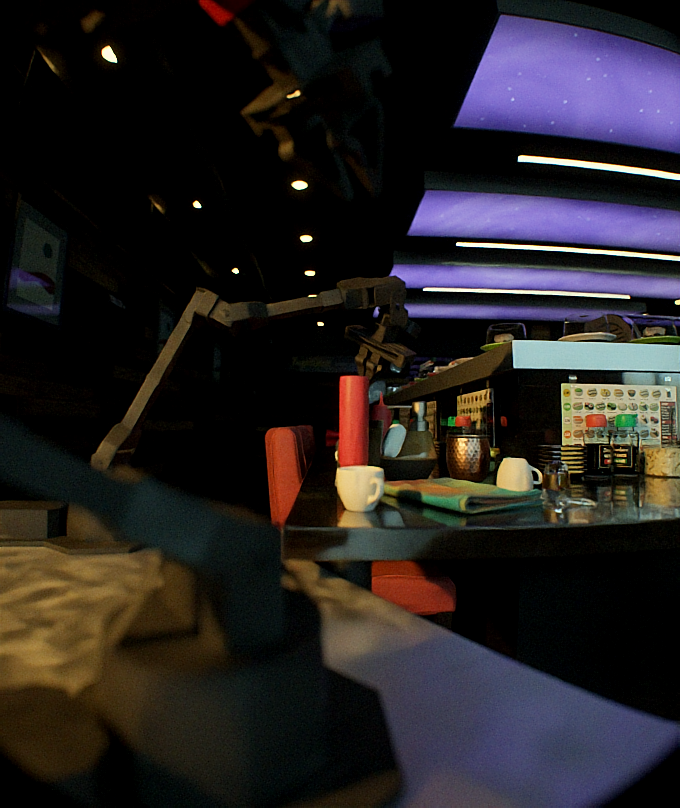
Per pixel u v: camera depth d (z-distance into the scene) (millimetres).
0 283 1885
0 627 347
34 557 553
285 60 300
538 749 223
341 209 4283
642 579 1014
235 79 2547
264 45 298
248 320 707
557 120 2446
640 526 509
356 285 761
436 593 1084
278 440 1092
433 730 248
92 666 305
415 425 898
